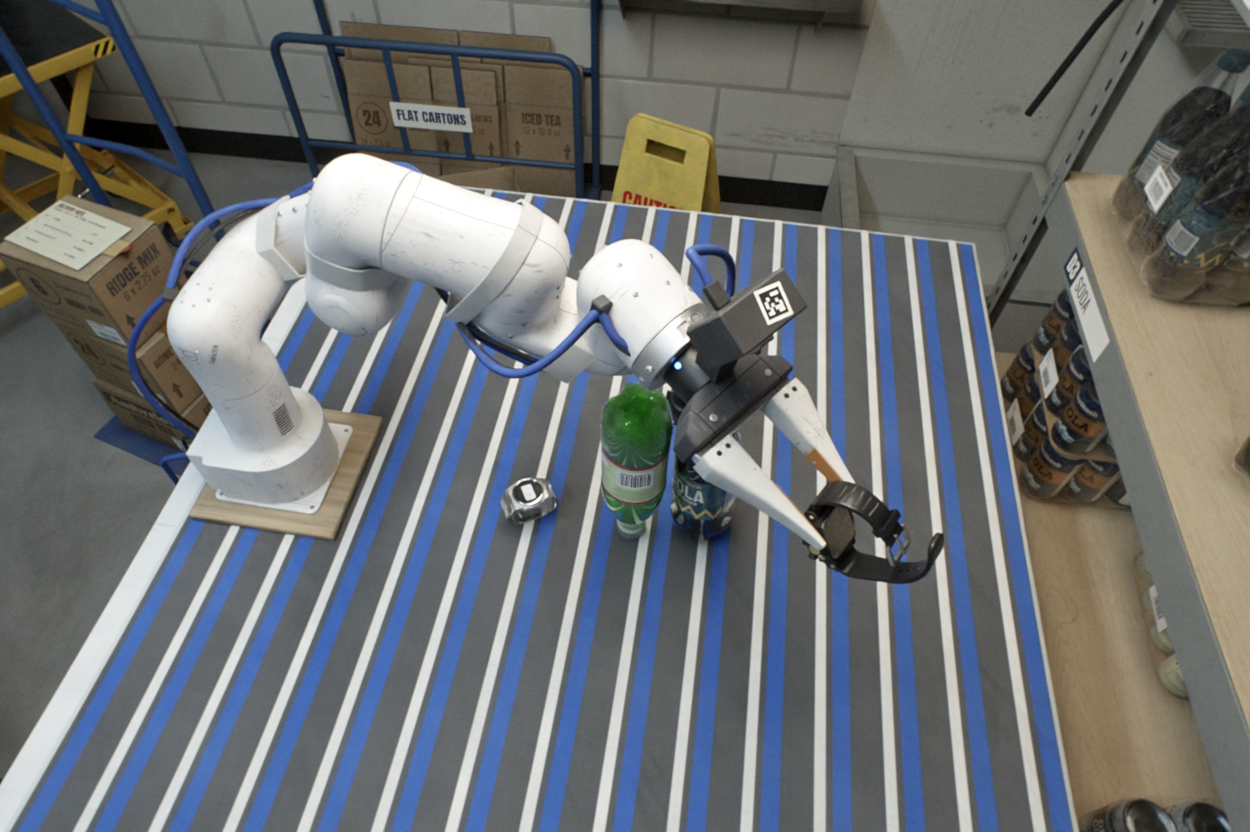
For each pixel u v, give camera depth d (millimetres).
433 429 1019
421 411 1037
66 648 1686
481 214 586
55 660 1670
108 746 781
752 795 759
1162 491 860
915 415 1038
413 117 2137
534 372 605
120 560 1811
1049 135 2265
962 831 741
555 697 814
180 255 763
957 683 825
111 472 1956
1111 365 991
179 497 958
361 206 577
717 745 787
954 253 1231
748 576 898
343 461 976
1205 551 811
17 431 2029
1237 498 850
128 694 812
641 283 592
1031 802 757
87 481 1940
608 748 784
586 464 988
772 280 524
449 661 836
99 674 824
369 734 790
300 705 807
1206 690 759
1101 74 2064
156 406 900
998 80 2163
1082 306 1080
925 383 1072
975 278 1197
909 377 1078
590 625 862
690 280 1189
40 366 2162
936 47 2117
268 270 797
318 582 889
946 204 2440
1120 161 1918
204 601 874
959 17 2049
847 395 1058
